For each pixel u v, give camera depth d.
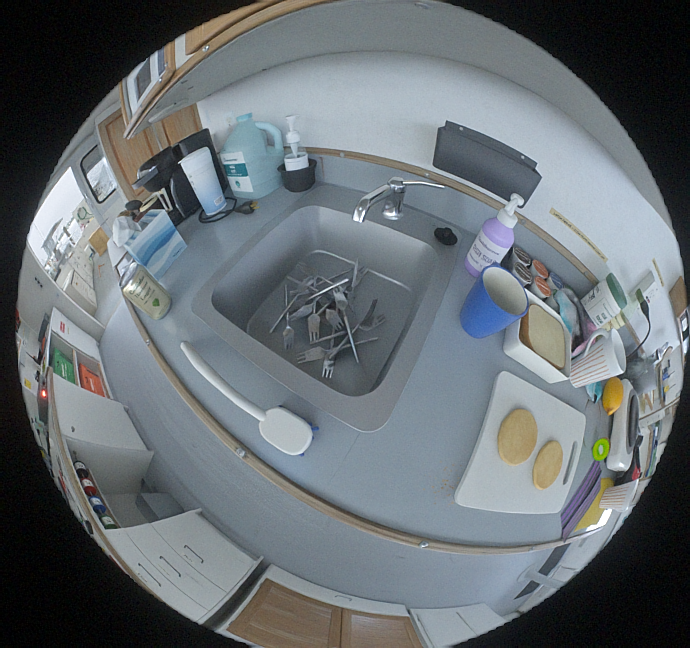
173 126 0.713
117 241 0.225
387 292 0.515
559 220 0.250
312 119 0.347
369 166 0.415
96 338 1.138
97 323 1.127
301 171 0.423
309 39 0.076
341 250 0.539
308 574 0.575
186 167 0.300
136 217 0.458
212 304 0.322
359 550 0.692
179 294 0.334
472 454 0.217
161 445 0.879
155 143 0.686
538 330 0.257
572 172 0.151
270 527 0.740
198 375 0.264
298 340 0.454
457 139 0.223
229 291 0.377
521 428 0.213
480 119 0.199
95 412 0.502
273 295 0.508
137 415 0.939
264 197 0.481
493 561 0.496
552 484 0.161
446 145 0.244
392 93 0.230
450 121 0.235
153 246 0.304
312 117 0.342
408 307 0.496
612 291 0.178
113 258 0.435
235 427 0.234
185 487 0.773
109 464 0.407
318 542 0.715
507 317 0.212
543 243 0.315
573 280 0.310
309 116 0.341
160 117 0.164
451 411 0.249
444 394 0.260
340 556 0.667
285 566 0.595
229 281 0.366
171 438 0.919
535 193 0.251
